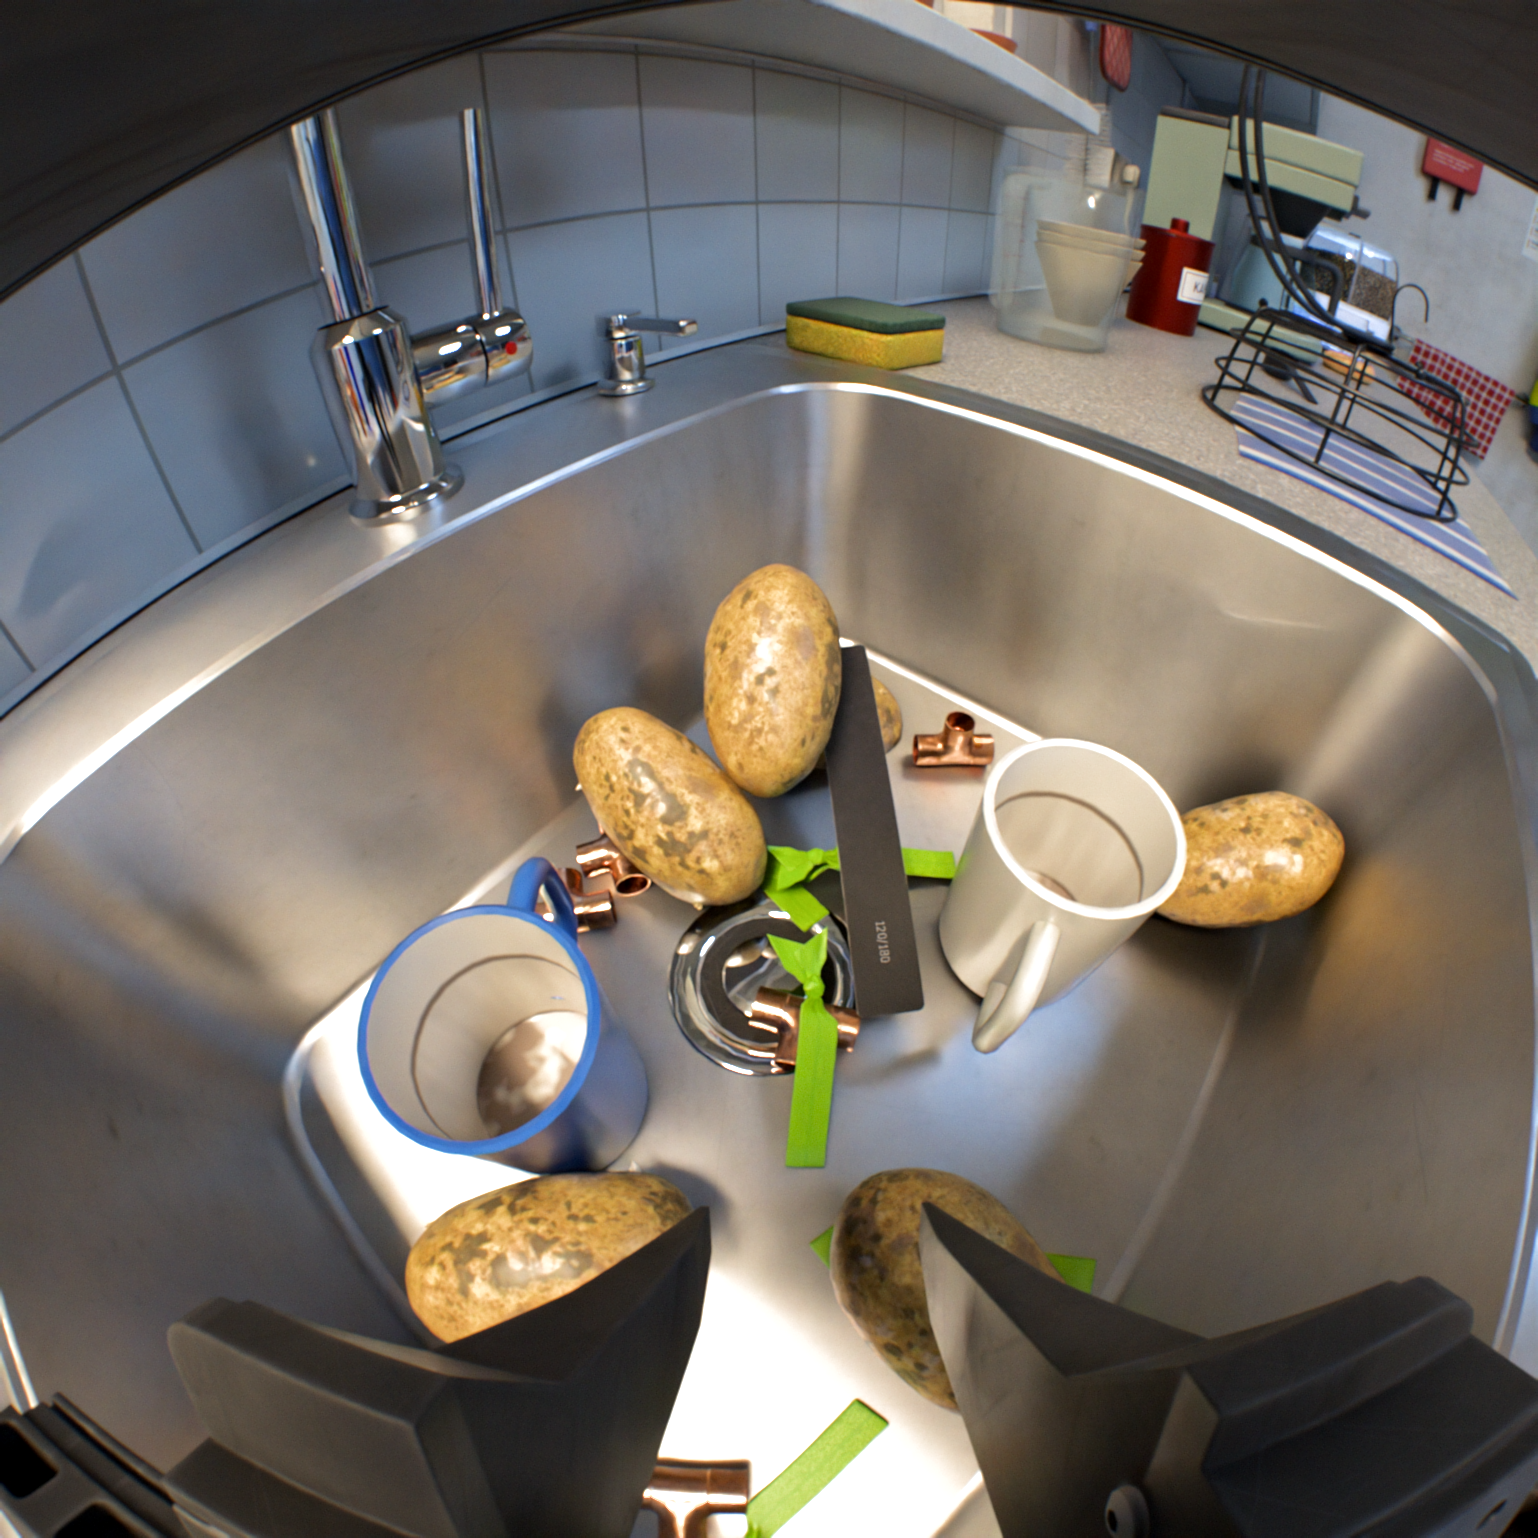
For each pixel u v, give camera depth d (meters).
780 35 0.234
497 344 0.222
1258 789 0.281
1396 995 0.139
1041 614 0.327
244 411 0.208
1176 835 0.208
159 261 0.143
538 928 0.194
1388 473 0.313
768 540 0.371
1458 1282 0.054
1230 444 0.302
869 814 0.282
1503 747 0.134
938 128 0.425
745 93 0.290
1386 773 0.209
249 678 0.180
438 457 0.231
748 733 0.257
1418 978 0.132
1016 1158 0.215
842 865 0.273
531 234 0.264
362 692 0.219
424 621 0.229
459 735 0.265
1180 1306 0.135
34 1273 0.054
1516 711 0.142
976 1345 0.059
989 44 0.267
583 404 0.312
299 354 0.214
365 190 0.191
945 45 0.246
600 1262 0.149
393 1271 0.181
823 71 0.312
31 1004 0.112
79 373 0.140
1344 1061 0.147
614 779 0.261
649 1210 0.167
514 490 0.237
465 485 0.245
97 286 0.128
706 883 0.265
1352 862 0.216
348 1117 0.224
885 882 0.268
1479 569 0.222
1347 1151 0.118
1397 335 1.080
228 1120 0.179
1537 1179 0.052
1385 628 0.199
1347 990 0.170
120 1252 0.083
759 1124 0.232
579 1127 0.169
